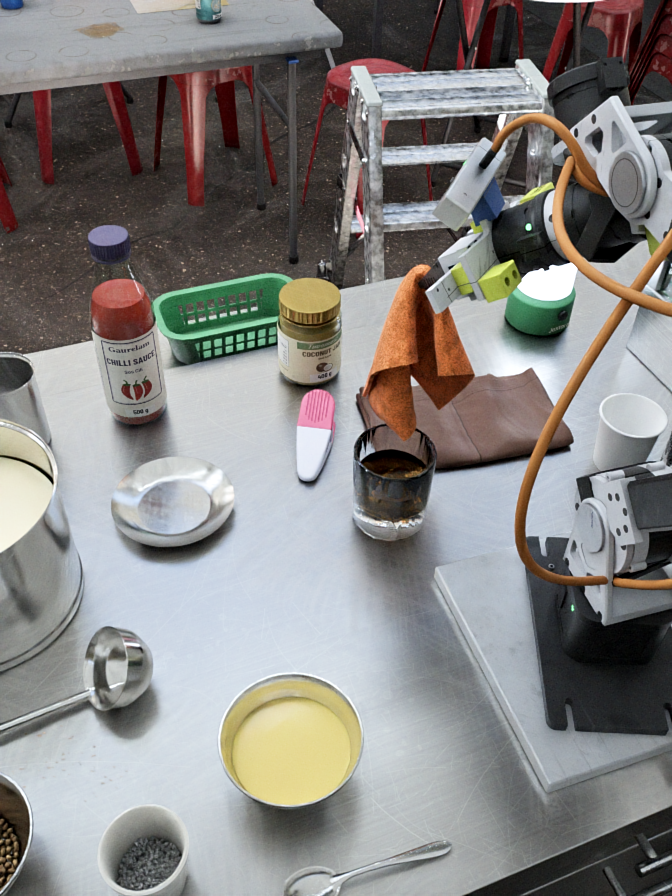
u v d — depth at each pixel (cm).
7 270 277.6
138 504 95.9
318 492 98.6
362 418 107.4
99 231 91.4
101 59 211.7
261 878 69.3
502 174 231.5
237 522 95.1
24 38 218.6
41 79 209.7
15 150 334.2
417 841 71.7
